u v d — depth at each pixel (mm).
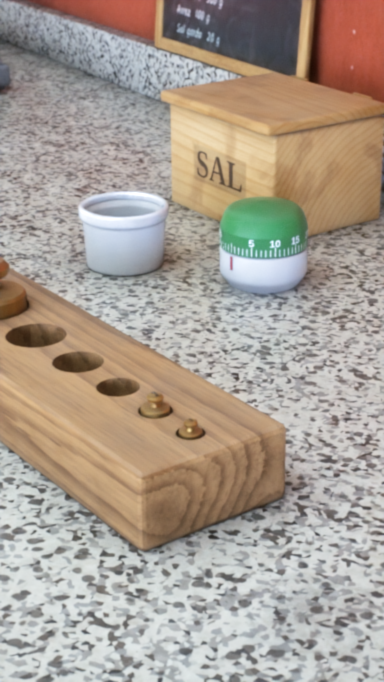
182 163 1108
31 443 704
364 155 1055
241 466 654
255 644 570
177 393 697
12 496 685
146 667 556
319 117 1014
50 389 703
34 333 787
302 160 1020
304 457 721
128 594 605
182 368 726
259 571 621
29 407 696
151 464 628
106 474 644
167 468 627
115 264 968
